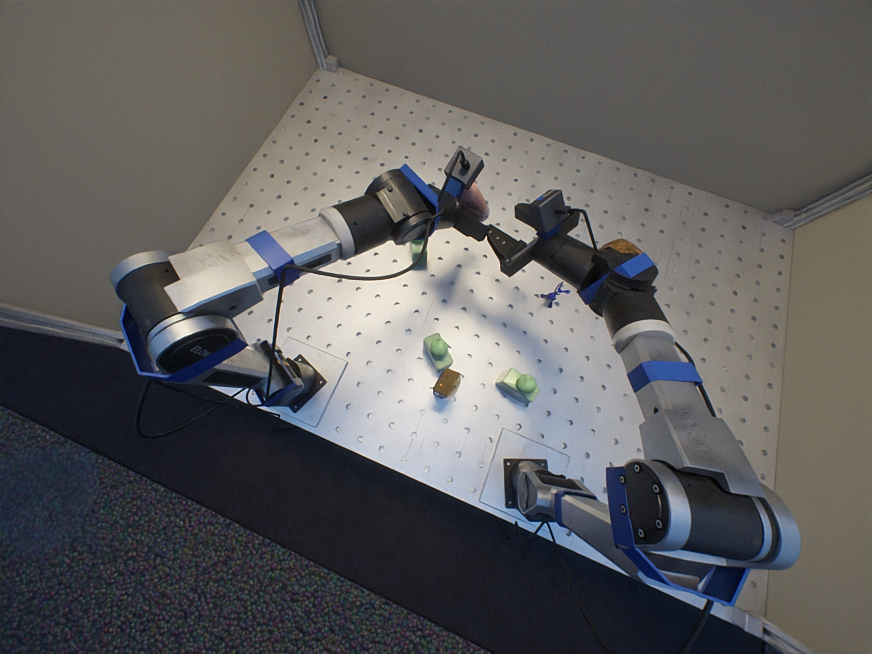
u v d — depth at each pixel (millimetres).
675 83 651
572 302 733
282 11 743
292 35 795
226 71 671
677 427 250
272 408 637
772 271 771
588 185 829
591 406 666
